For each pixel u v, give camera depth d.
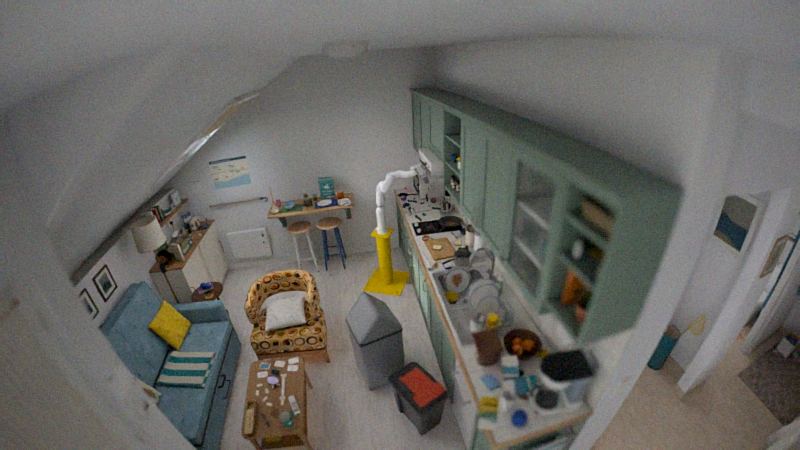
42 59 0.329
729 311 1.882
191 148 3.261
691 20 0.497
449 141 2.780
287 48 1.833
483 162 1.974
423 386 2.264
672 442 2.021
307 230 4.075
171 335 2.518
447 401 2.672
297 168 4.028
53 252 0.856
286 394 2.268
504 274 2.673
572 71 1.452
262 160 3.871
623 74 1.131
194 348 2.607
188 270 3.266
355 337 2.532
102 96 0.708
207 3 0.421
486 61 2.411
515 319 2.247
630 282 1.093
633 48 1.039
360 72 3.638
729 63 0.720
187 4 0.391
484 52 2.412
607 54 1.189
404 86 3.827
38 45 0.260
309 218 4.388
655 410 2.321
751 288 1.716
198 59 1.005
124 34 0.429
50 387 0.723
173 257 3.168
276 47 1.622
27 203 0.725
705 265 2.273
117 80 0.704
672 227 1.013
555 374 1.457
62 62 0.417
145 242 2.534
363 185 4.335
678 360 2.590
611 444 2.140
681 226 1.002
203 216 4.011
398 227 4.691
